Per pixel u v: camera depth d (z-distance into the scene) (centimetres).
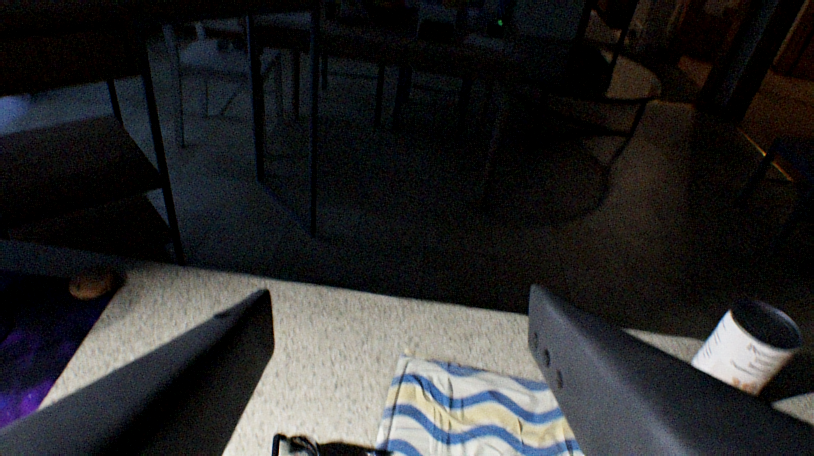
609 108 384.6
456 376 57.2
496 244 231.6
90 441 6.7
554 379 12.0
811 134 400.5
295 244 214.3
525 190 272.6
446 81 385.7
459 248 225.9
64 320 56.9
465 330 63.5
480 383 56.8
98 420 7.3
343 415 52.2
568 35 381.0
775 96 468.4
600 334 10.5
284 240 215.5
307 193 245.1
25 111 275.0
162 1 133.0
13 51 116.7
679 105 410.8
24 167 153.4
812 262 246.7
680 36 494.3
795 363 65.8
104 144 169.1
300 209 234.2
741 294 224.7
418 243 225.1
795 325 54.9
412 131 311.4
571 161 306.4
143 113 288.7
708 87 398.0
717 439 6.7
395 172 270.6
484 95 288.9
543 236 241.1
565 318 11.6
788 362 65.8
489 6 373.1
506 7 238.9
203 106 288.5
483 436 51.8
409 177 268.3
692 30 490.6
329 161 271.2
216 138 276.1
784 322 55.4
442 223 239.3
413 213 242.8
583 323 11.1
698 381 8.3
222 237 212.1
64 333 55.5
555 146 320.0
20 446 6.6
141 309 59.7
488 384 56.8
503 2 238.0
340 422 51.5
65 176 152.3
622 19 639.7
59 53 123.2
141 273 64.3
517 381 57.6
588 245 239.8
